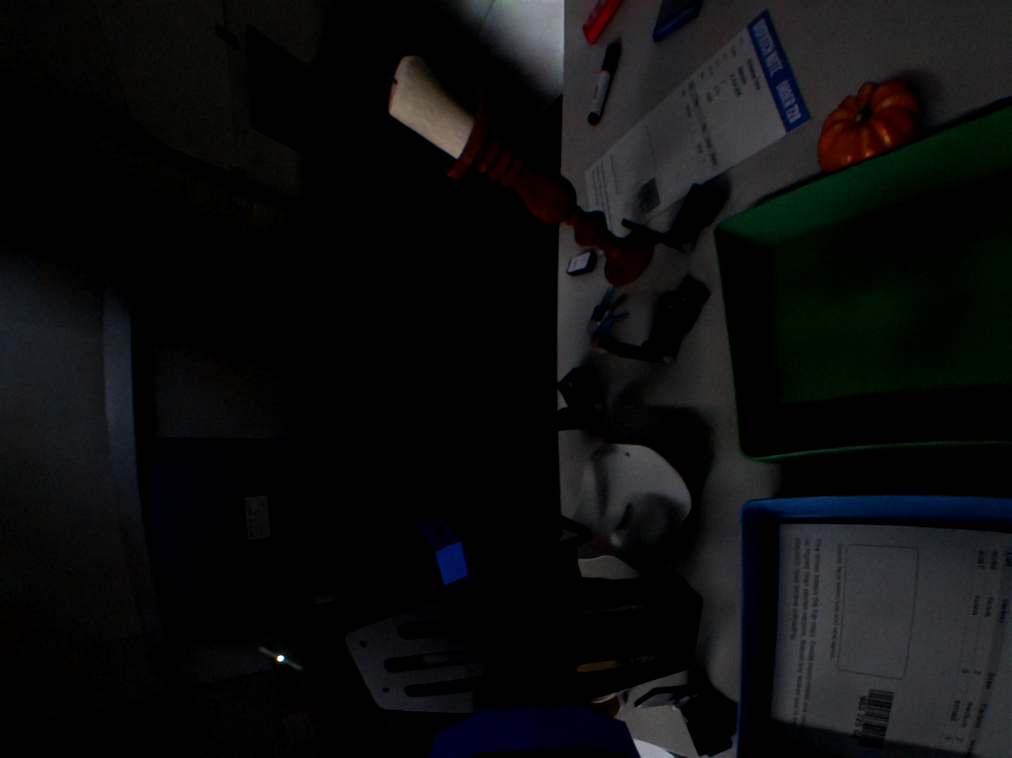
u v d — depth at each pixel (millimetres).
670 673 169
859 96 99
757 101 156
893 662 252
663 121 209
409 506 3171
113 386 975
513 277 1615
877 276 177
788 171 176
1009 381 150
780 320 237
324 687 2912
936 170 111
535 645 121
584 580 128
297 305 1894
